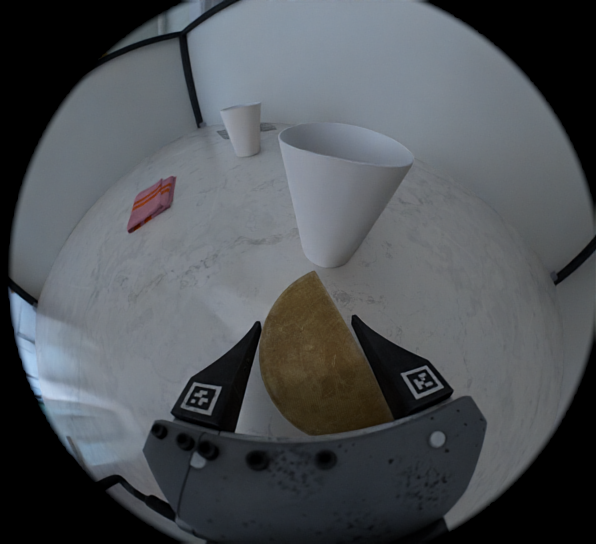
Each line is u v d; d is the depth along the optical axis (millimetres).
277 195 225
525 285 157
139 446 56
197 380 60
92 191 285
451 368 113
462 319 137
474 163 245
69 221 218
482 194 285
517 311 133
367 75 225
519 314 130
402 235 193
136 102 228
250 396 108
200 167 293
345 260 158
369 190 75
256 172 262
